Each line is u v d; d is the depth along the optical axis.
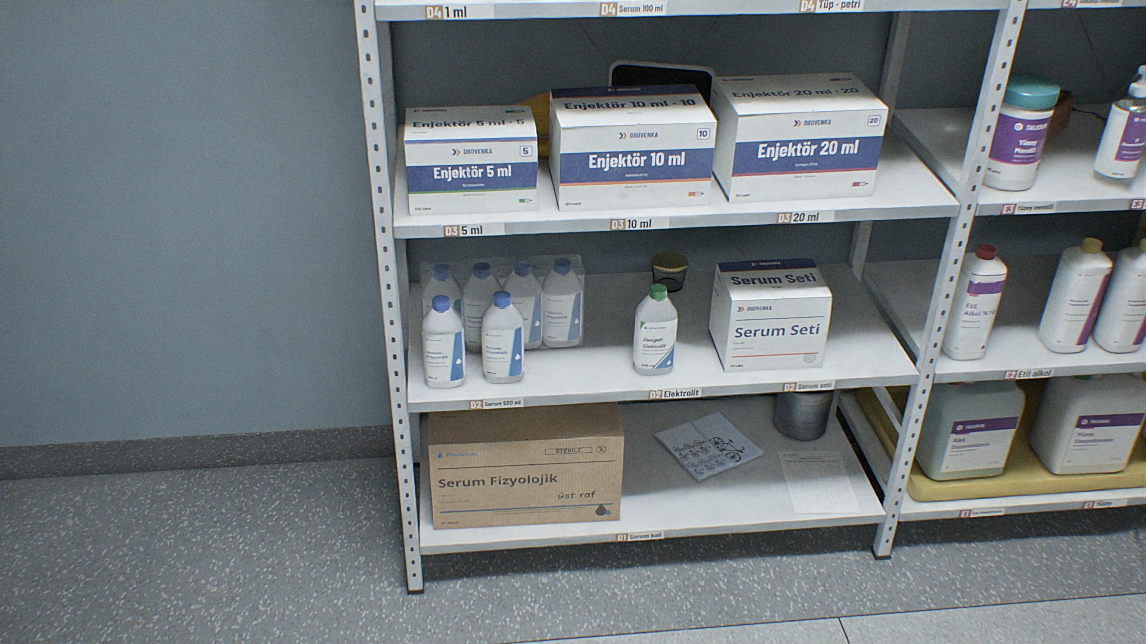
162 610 2.282
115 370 2.483
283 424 2.621
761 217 1.915
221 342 2.473
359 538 2.469
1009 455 2.531
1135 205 1.989
